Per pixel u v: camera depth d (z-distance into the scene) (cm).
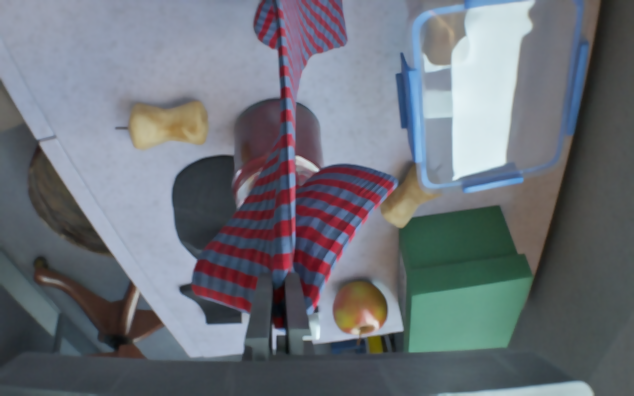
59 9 32.5
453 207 51.5
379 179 21.1
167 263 54.2
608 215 43.2
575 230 51.1
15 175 155.1
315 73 38.8
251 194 22.6
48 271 180.6
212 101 39.8
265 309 12.4
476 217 51.0
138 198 46.8
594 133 43.6
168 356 250.8
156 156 43.3
